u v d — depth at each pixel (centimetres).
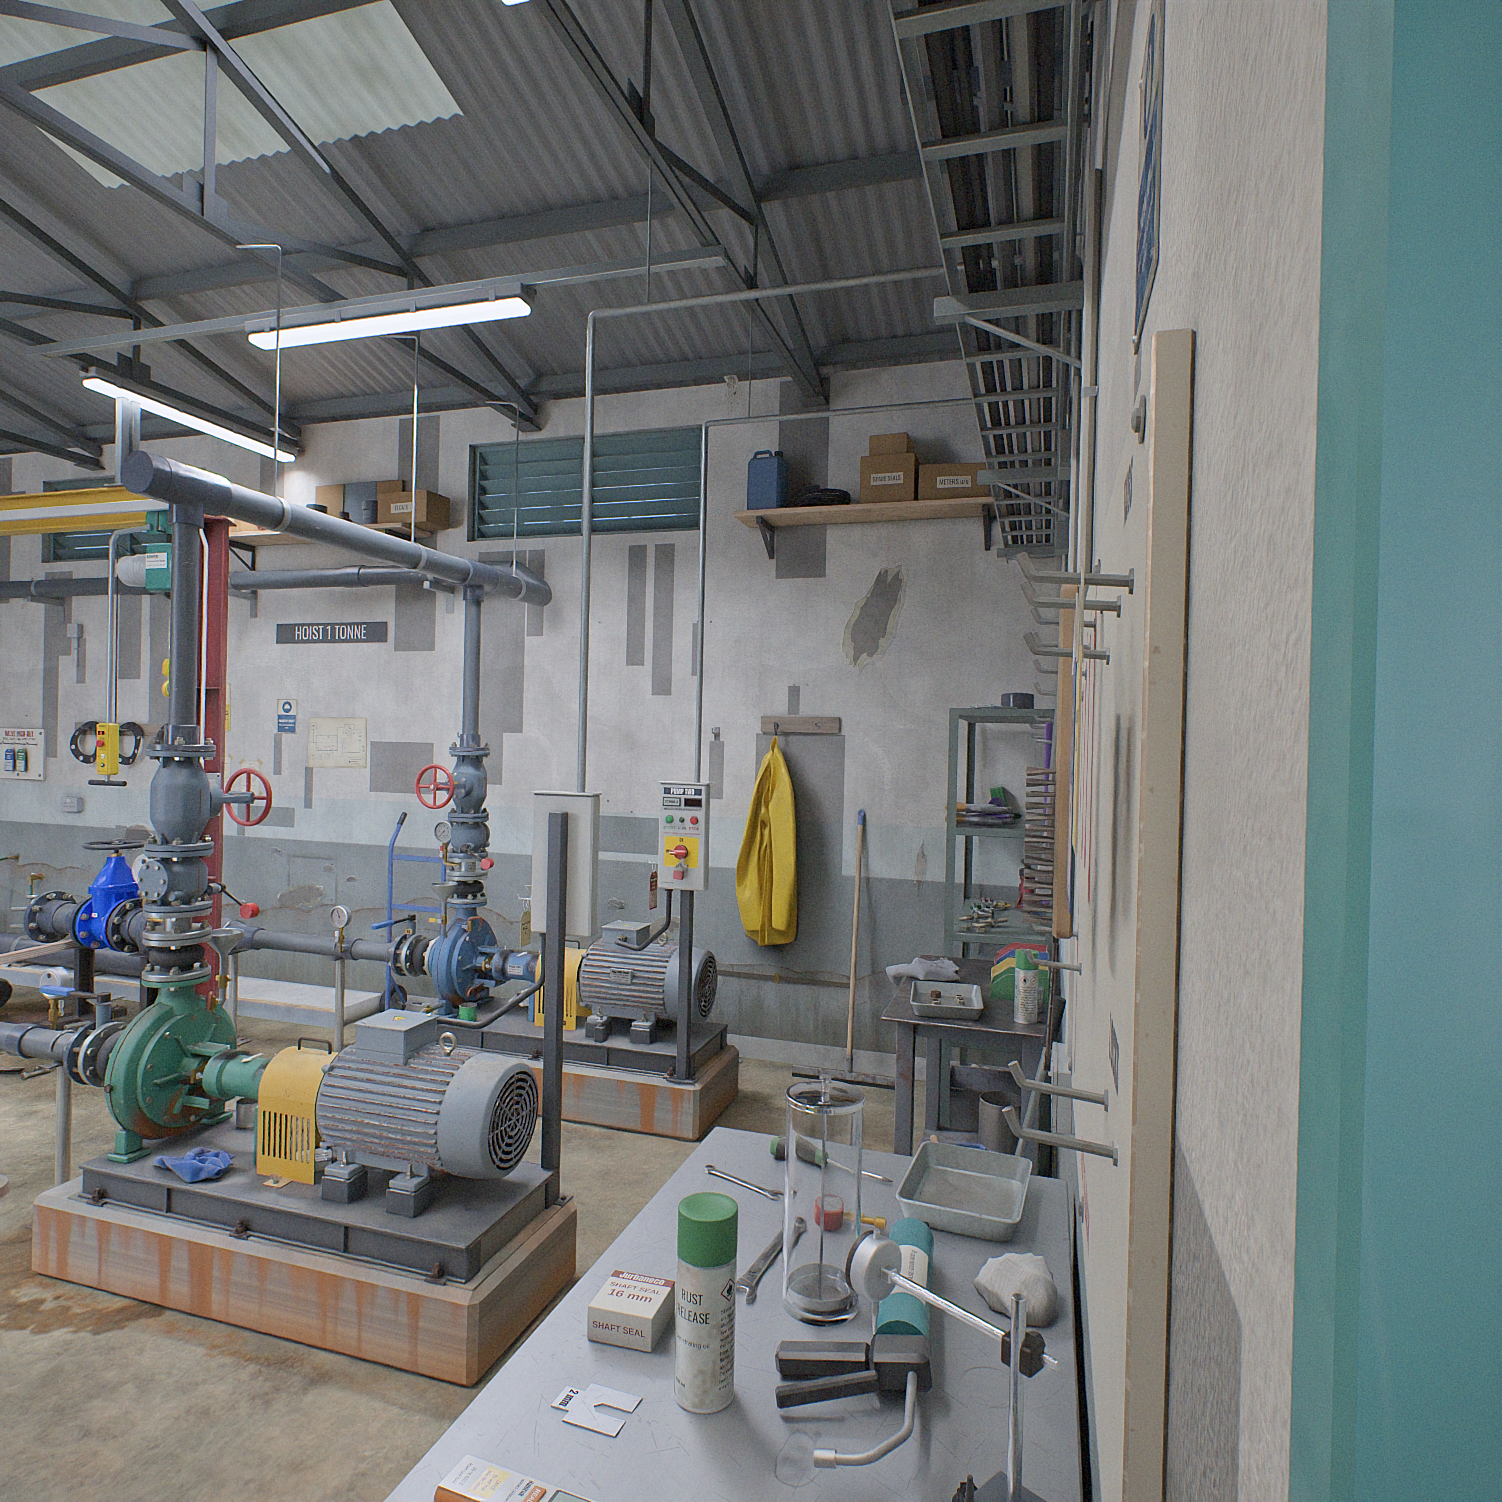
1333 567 18.4
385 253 409.8
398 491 546.8
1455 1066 16.4
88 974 521.3
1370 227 17.0
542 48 329.7
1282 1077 23.8
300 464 571.9
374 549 370.5
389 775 551.9
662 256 331.6
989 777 448.6
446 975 423.2
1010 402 446.1
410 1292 236.6
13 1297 266.0
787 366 428.5
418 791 419.9
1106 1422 52.7
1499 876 16.2
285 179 398.5
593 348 282.7
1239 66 33.1
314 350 511.7
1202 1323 34.2
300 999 536.3
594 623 511.9
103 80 358.8
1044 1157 349.3
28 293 487.9
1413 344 16.6
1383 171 16.8
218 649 454.9
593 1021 405.2
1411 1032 16.6
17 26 340.5
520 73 338.1
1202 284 40.4
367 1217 249.2
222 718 452.0
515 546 475.3
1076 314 240.6
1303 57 24.2
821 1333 112.1
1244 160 31.8
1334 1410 17.2
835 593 471.5
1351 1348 17.0
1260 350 28.5
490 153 373.6
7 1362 238.7
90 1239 269.4
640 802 503.4
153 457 278.5
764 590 482.7
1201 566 38.8
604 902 509.6
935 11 110.0
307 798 569.8
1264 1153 25.5
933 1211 136.3
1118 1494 44.6
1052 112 130.1
